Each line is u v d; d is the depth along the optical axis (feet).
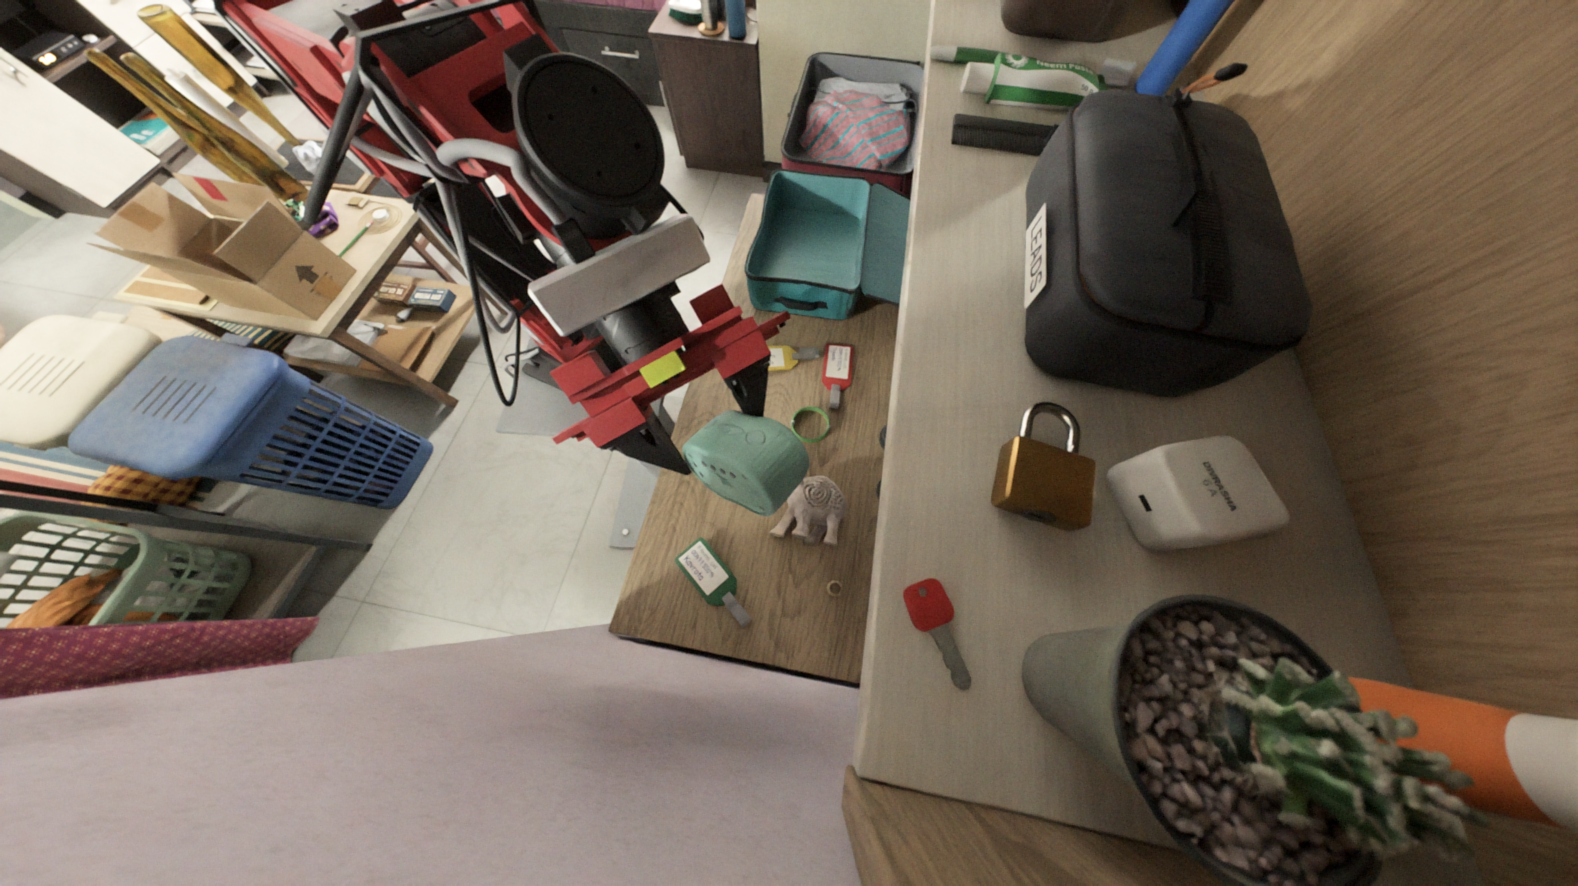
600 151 0.580
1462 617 0.580
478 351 5.207
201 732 0.536
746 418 1.023
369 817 0.444
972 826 0.492
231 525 3.180
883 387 2.351
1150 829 0.545
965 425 0.774
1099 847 0.503
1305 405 0.799
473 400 4.934
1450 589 0.595
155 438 2.884
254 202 3.177
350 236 3.872
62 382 3.048
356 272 3.701
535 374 2.228
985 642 0.630
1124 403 0.797
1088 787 0.562
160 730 0.523
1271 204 0.678
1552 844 0.487
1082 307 0.659
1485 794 0.411
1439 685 0.590
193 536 3.760
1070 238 0.703
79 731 0.490
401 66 0.634
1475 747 0.417
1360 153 0.796
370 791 0.486
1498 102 0.631
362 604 4.040
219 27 6.467
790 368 2.373
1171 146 0.720
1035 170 0.916
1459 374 0.622
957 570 0.671
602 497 4.487
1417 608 0.623
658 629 1.848
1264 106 1.009
